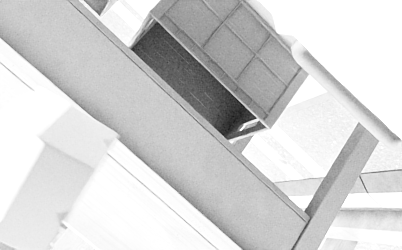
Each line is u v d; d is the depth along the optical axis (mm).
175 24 988
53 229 62
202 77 1315
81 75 661
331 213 790
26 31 641
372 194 1845
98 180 609
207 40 1016
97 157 61
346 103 405
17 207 61
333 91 402
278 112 1051
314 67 396
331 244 2368
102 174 612
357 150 840
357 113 407
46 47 648
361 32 308
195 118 723
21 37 637
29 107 62
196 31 1009
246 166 747
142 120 686
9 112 58
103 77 674
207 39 1017
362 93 355
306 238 760
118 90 679
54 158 58
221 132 1307
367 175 1826
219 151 730
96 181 607
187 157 705
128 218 616
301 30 341
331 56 343
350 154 833
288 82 1087
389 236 1926
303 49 384
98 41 681
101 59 678
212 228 663
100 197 606
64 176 59
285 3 330
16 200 60
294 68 1101
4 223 62
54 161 58
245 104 1019
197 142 717
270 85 1064
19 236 62
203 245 653
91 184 604
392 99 340
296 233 760
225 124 1317
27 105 62
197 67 1314
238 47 1046
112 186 615
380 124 409
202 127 725
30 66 601
